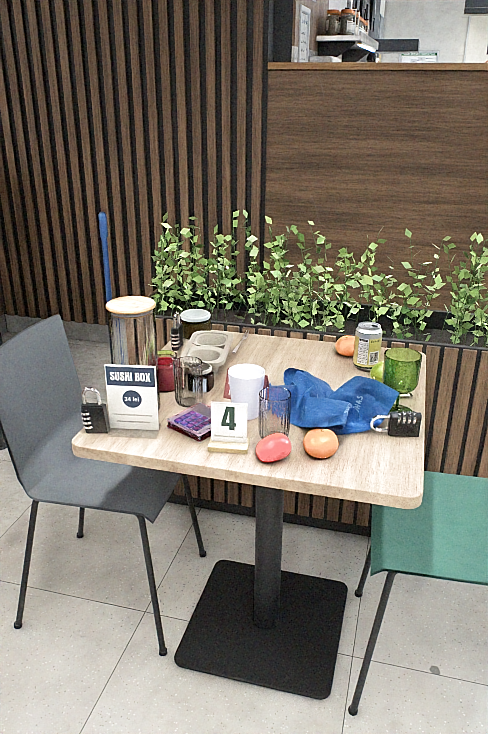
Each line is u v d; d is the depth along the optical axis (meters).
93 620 1.837
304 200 3.138
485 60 11.509
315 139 3.012
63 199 3.445
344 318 1.985
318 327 1.978
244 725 1.543
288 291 1.969
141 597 1.919
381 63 2.805
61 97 3.240
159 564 2.050
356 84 2.873
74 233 3.527
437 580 1.993
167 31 2.969
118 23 3.011
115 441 1.309
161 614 1.859
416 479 1.192
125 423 1.343
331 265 3.233
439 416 1.924
